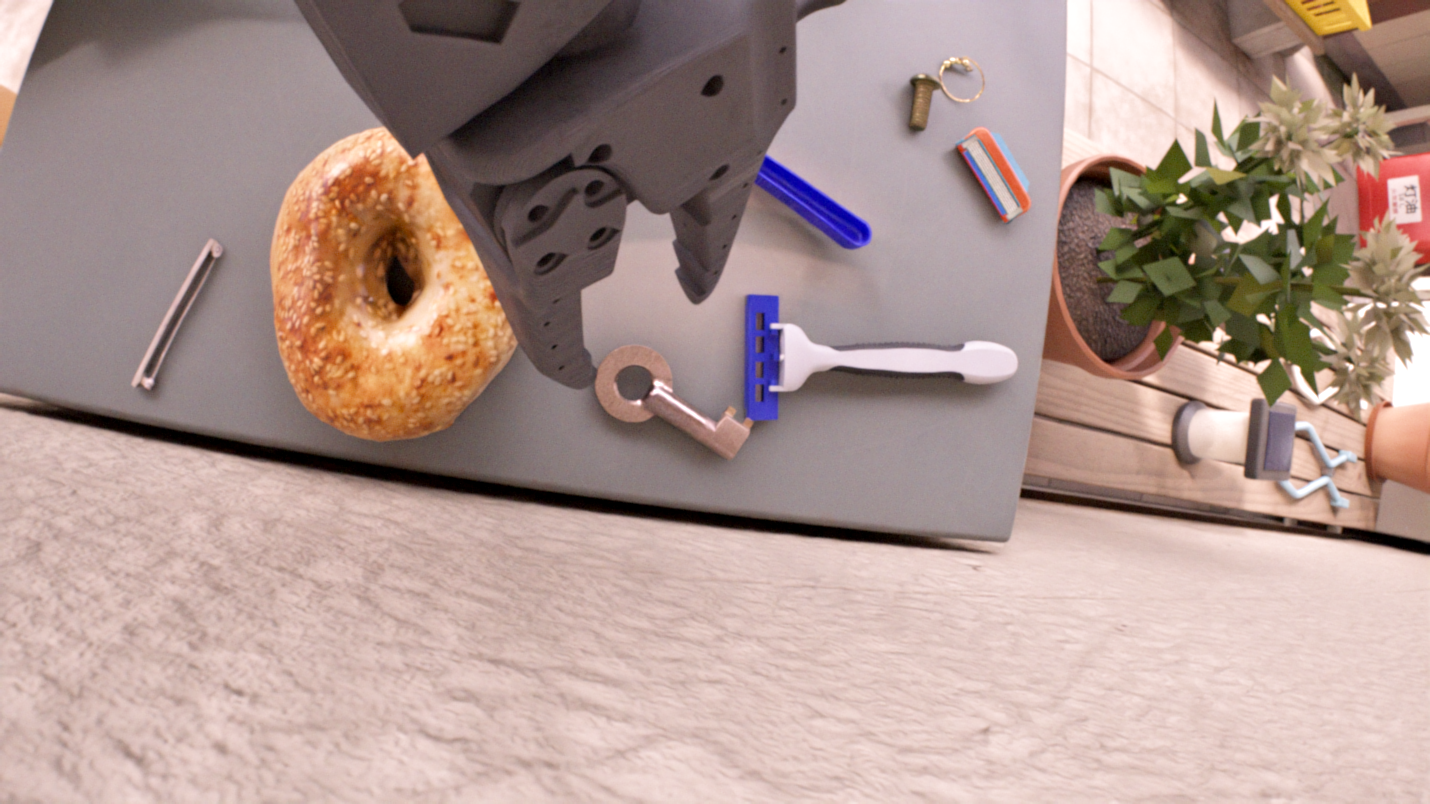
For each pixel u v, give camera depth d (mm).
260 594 99
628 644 118
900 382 265
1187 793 79
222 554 112
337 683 79
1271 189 320
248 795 51
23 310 165
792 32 107
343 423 183
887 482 266
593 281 119
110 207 174
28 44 629
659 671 108
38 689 50
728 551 214
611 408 227
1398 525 996
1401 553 868
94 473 135
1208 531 687
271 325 197
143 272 181
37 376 169
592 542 193
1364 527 976
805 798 75
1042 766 88
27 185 161
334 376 176
